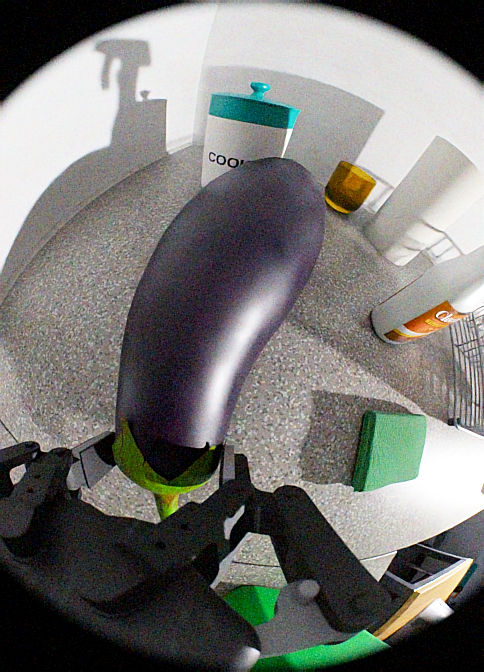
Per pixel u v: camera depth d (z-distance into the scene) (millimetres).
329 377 177
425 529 124
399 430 155
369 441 148
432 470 162
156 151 256
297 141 274
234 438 141
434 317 138
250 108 102
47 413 106
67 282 150
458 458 178
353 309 216
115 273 167
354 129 206
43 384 113
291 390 165
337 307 210
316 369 177
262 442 144
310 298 206
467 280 99
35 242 145
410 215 202
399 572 599
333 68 99
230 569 92
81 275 157
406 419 161
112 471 108
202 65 126
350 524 125
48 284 143
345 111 178
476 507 142
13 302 123
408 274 288
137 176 234
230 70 141
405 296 161
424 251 358
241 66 130
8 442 76
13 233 102
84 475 58
